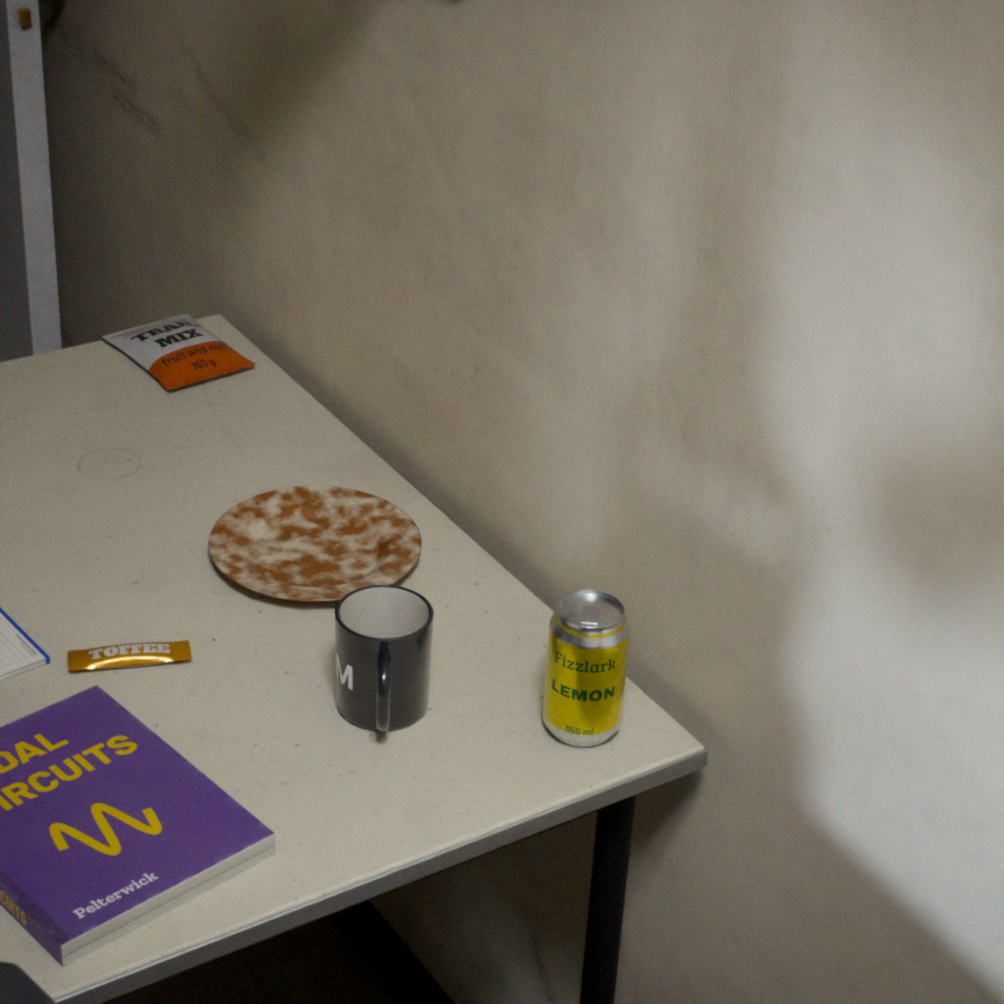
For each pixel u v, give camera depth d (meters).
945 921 1.536
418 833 1.604
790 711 1.639
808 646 1.598
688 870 1.831
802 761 1.642
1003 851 1.461
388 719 1.660
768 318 1.540
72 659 1.763
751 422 1.590
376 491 2.044
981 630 1.424
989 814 1.464
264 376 2.240
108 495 2.012
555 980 2.104
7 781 1.600
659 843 1.862
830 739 1.603
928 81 1.338
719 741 1.737
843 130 1.419
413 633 1.669
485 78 1.796
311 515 1.984
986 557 1.401
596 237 1.710
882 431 1.461
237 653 1.797
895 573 1.487
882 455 1.468
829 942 1.672
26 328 2.644
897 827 1.558
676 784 1.813
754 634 1.656
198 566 1.912
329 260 2.142
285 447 2.110
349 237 2.091
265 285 2.293
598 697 1.673
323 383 2.227
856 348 1.463
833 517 1.532
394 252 2.017
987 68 1.291
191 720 1.712
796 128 1.460
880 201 1.405
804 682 1.614
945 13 1.310
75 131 2.680
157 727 1.702
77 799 1.586
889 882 1.583
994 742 1.441
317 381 2.239
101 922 1.471
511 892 2.141
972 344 1.362
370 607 1.733
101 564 1.906
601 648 1.648
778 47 1.456
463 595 1.893
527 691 1.771
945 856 1.518
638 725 1.737
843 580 1.541
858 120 1.403
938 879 1.531
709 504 1.665
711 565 1.684
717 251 1.574
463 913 2.253
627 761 1.695
